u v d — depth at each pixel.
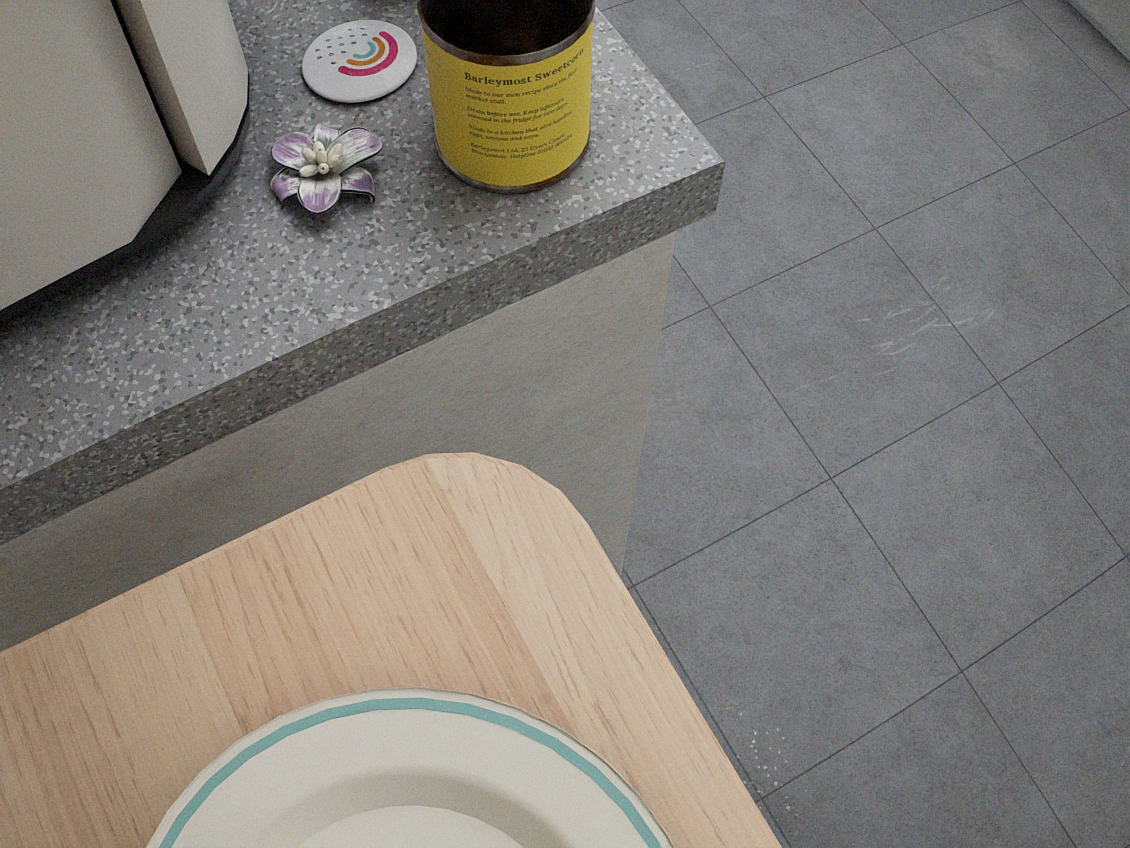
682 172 0.486
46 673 0.386
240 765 0.355
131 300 0.452
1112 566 1.350
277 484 0.525
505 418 0.594
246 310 0.450
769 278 1.557
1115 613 1.319
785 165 1.658
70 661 0.388
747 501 1.394
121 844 0.357
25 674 0.385
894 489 1.402
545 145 0.456
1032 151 1.687
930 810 1.206
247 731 0.378
